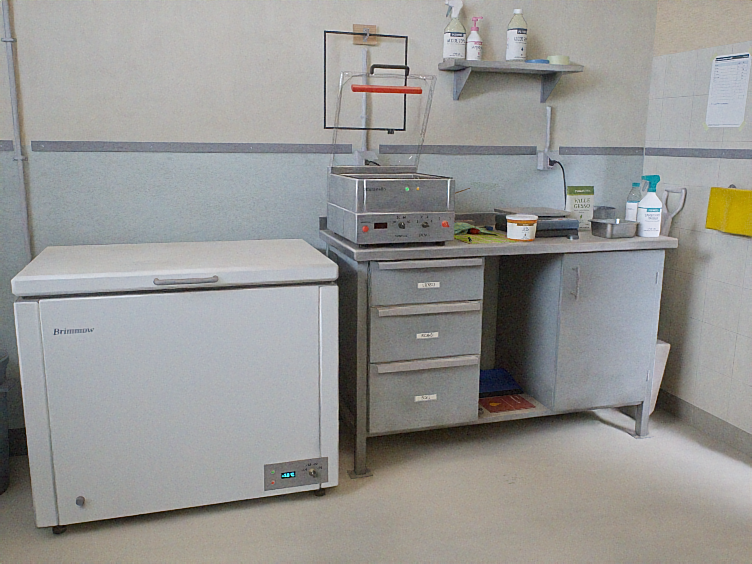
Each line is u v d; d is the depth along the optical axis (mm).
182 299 2176
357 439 2621
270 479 2385
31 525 2293
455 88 3037
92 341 2119
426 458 2813
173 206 2781
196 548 2176
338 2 2818
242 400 2302
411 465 2751
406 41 2889
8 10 2462
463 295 2614
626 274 2819
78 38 2561
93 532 2257
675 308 3243
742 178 2829
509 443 2963
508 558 2144
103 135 2652
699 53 3021
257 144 2827
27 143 2579
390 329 2550
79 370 2125
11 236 2625
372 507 2432
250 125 2809
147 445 2235
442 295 2587
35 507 2168
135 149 2691
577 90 3223
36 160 2600
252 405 2316
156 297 2151
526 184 3240
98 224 2710
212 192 2816
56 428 2138
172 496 2294
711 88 2963
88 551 2153
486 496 2518
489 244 2606
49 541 2203
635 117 3346
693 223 3106
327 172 2806
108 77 2618
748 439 2865
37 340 2071
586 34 3180
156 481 2268
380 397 2593
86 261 2282
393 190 2435
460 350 2657
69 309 2081
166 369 2205
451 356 2660
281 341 2302
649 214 2850
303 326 2315
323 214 2974
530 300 2983
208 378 2252
